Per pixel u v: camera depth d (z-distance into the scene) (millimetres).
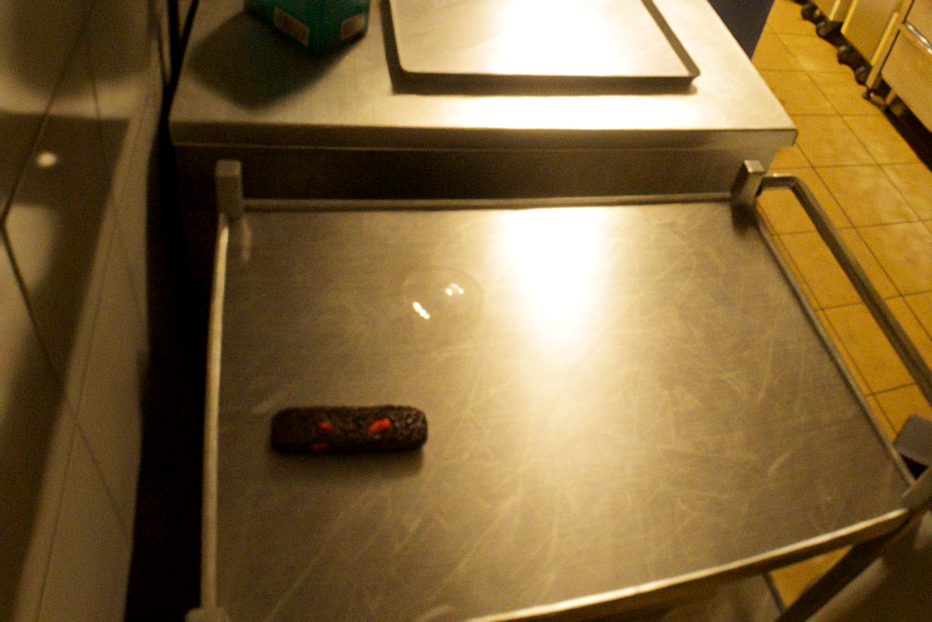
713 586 574
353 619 451
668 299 818
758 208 2464
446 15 1040
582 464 623
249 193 810
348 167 841
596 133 939
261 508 495
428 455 585
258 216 734
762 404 732
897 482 687
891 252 2458
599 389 696
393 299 709
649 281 833
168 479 691
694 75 1090
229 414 549
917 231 2593
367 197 874
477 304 737
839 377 787
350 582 473
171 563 652
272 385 587
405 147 849
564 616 506
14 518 314
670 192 1051
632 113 985
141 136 674
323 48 886
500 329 720
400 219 798
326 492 526
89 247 488
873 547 694
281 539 481
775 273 899
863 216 2582
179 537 707
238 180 701
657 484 626
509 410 647
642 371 728
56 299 408
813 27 3731
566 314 761
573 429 650
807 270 2279
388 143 838
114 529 479
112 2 549
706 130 1005
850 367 1992
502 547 536
